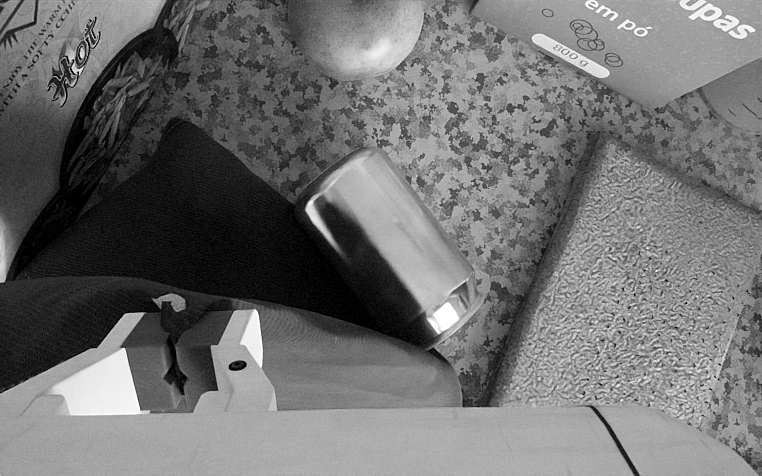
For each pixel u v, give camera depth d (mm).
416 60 380
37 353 145
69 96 257
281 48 365
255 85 360
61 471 81
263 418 91
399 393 253
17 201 261
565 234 375
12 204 258
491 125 385
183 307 136
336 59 321
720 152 414
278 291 347
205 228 327
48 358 144
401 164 372
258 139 357
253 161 355
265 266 344
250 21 364
